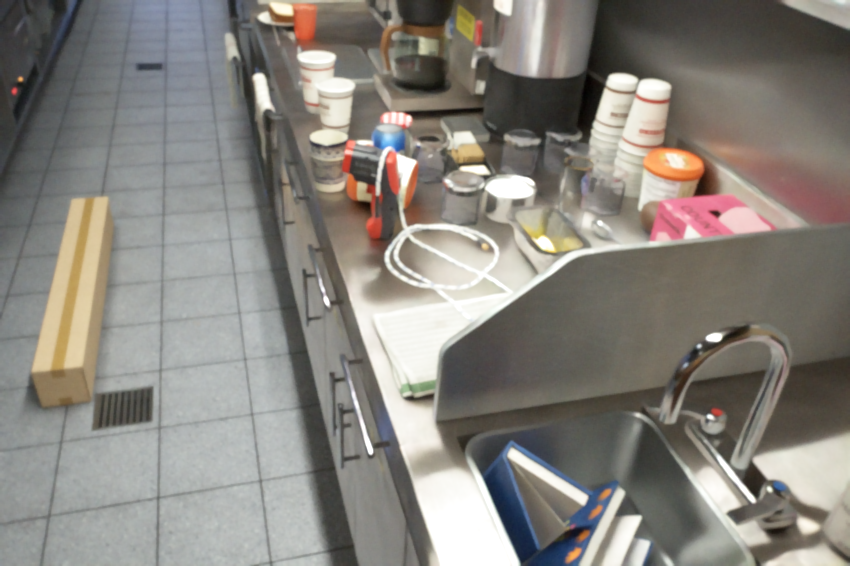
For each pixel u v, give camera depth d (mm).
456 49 1983
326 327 1790
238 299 2750
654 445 990
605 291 928
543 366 972
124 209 3268
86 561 1809
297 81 2013
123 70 4778
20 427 2163
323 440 2184
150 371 2395
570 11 1583
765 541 846
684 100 1531
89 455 2089
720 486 911
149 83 4604
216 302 2727
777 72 1274
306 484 2044
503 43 1663
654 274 934
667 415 811
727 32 1384
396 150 1490
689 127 1524
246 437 2177
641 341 996
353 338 1403
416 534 1043
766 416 858
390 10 2362
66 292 2491
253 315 2673
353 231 1383
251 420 2236
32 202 3277
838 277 1032
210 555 1842
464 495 878
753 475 899
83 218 2905
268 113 2034
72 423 2187
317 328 1983
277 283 2851
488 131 1768
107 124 4039
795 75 1236
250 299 2754
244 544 1873
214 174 3602
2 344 2467
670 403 802
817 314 1064
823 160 1198
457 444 946
